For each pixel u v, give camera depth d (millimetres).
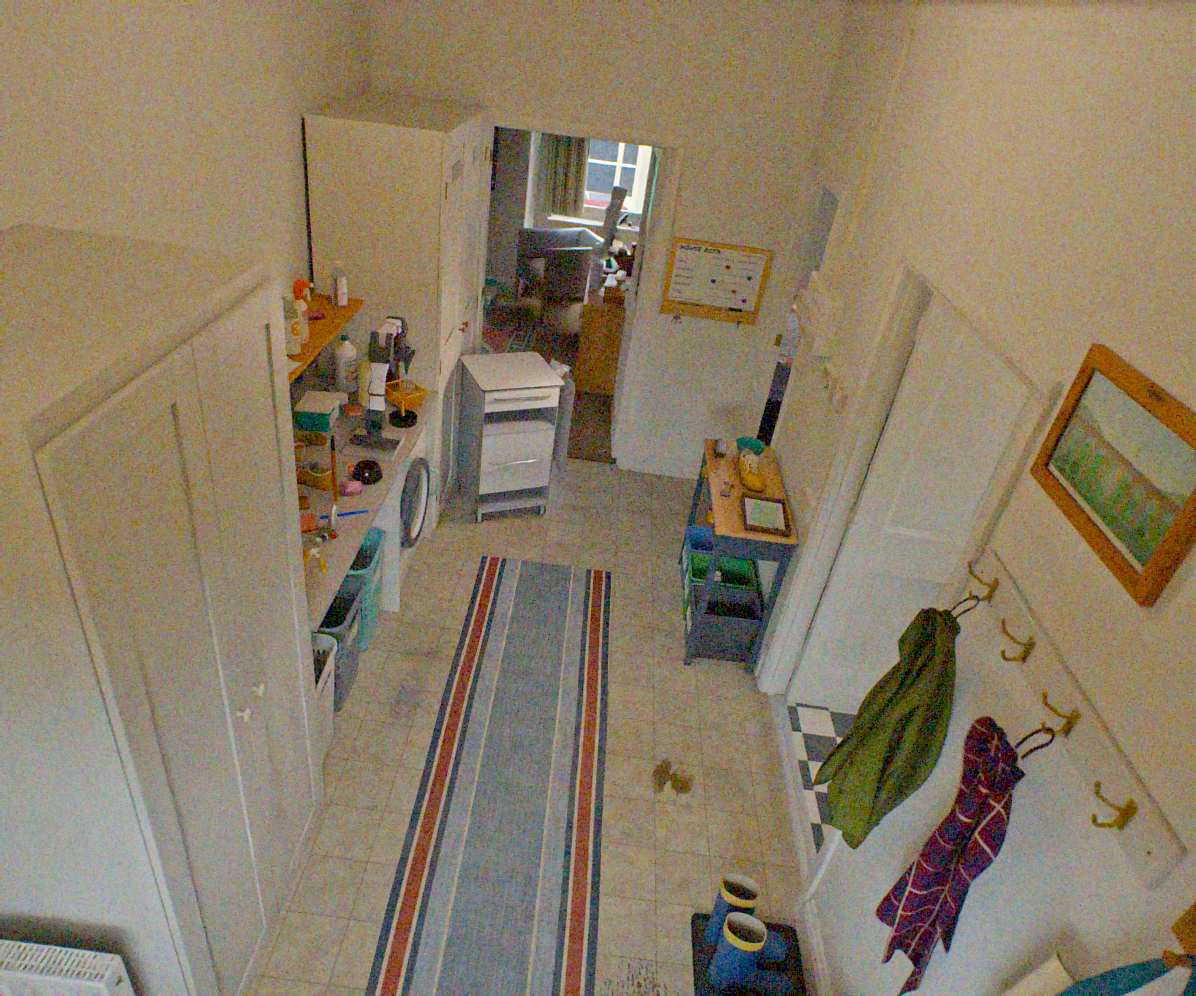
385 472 3187
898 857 2065
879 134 2999
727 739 3364
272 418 1932
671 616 4000
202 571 1666
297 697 2429
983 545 1857
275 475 2003
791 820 3056
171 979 1907
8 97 1723
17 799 1561
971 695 1821
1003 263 1951
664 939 2610
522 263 7377
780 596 3537
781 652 3488
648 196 4981
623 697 3499
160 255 1734
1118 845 1306
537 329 7123
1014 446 1755
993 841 1516
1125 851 1262
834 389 3155
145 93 2203
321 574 2615
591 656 3687
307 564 2650
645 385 4884
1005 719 1673
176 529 1535
